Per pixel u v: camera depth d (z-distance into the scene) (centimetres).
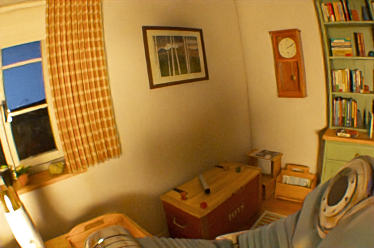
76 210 123.4
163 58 160.3
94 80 119.7
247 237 33.6
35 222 102.9
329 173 150.4
